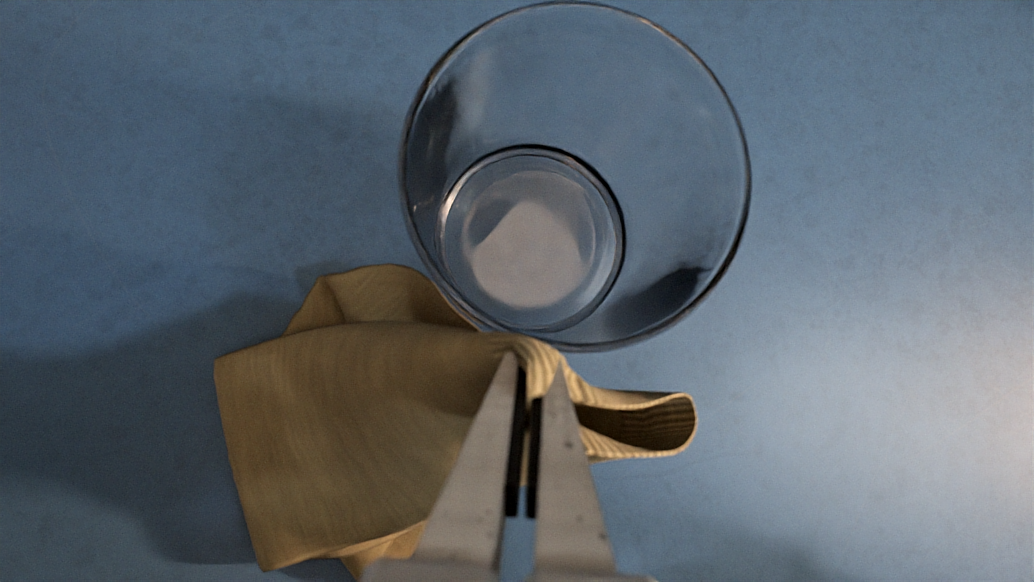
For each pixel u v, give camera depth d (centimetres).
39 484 20.2
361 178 22.1
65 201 21.1
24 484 20.1
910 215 24.1
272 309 21.4
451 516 7.8
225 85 22.0
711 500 22.3
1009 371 23.9
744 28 24.2
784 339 23.1
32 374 20.5
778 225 23.5
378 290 19.3
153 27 21.9
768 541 22.4
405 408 14.4
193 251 21.3
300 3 22.5
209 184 21.6
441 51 22.9
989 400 23.7
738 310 23.1
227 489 20.7
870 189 24.1
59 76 21.5
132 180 21.4
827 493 22.7
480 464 8.6
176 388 20.9
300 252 21.7
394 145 22.4
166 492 20.5
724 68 23.9
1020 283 24.3
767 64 24.1
